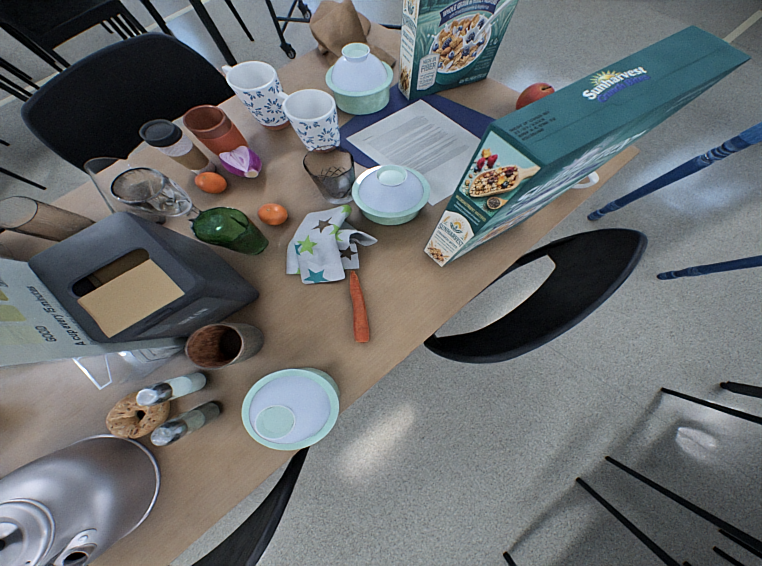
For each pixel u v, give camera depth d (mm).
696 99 1439
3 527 279
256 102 449
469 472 992
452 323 1139
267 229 469
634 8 1631
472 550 930
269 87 430
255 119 535
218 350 391
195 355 347
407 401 1060
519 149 158
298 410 310
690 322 1126
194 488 367
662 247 1217
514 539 936
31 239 471
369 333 419
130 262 349
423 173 492
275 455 376
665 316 1134
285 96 427
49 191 1342
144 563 345
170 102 632
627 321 1131
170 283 290
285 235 466
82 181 1355
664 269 1190
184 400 397
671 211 1265
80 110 538
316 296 436
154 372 408
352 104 501
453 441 1020
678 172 857
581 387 1065
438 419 1041
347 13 519
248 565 297
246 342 346
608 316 1138
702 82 167
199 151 451
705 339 1107
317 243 413
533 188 202
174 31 1634
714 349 1096
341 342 416
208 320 386
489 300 1163
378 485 985
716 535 931
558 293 461
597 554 922
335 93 496
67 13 1032
